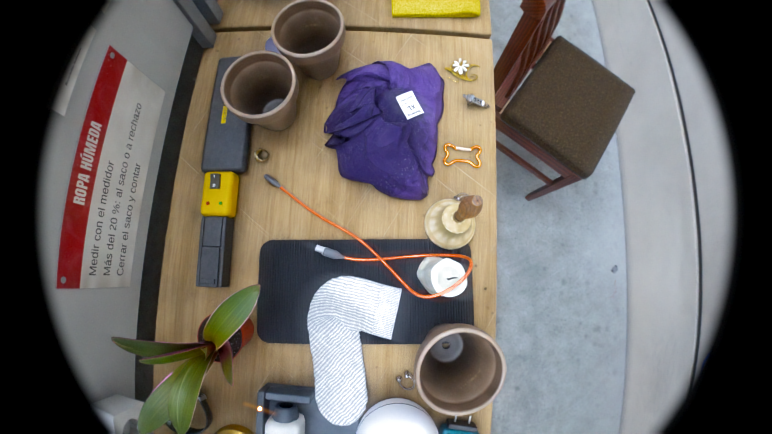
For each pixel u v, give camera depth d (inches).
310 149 20.25
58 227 10.92
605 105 39.44
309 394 16.59
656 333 43.92
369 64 21.28
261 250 19.00
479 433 17.33
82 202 12.25
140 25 14.47
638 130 50.89
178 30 17.78
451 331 14.25
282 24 18.19
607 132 38.78
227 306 13.77
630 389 47.59
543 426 48.54
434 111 19.69
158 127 17.23
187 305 18.58
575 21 61.72
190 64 59.94
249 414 17.51
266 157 20.17
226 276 18.27
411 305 18.45
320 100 20.83
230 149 19.39
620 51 54.73
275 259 18.91
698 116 37.25
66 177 11.26
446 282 14.61
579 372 50.01
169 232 19.35
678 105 41.55
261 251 18.99
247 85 18.51
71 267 11.64
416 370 14.18
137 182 15.84
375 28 22.03
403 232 19.34
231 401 17.63
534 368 50.24
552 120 39.00
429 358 17.37
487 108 20.73
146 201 16.72
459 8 21.43
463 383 15.92
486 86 21.01
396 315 18.36
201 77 21.22
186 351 13.53
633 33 50.35
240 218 19.50
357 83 20.64
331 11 18.05
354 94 20.41
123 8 12.84
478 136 20.39
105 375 13.28
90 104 12.11
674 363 38.90
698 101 36.89
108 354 13.70
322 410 16.86
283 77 18.52
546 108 39.28
